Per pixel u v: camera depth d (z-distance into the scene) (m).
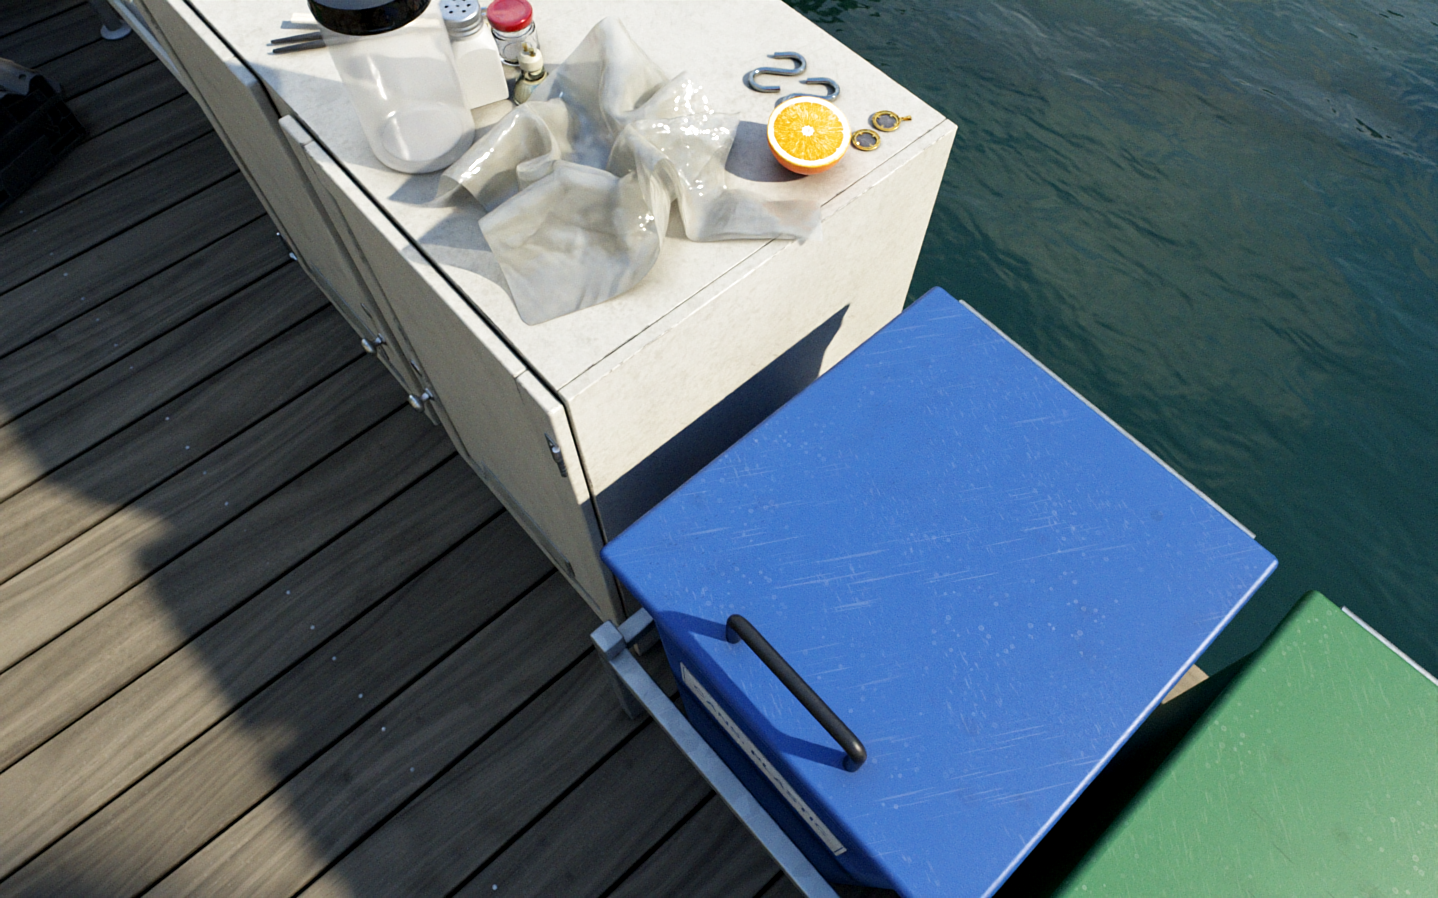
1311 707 0.743
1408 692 0.750
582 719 1.389
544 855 1.298
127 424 1.620
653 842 1.309
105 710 1.381
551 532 1.241
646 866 1.293
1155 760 0.809
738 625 0.712
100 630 1.439
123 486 1.560
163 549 1.506
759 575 0.788
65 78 2.033
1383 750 0.728
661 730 1.384
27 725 1.369
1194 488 0.846
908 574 0.791
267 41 0.928
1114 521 0.819
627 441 0.858
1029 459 0.848
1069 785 0.710
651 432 0.882
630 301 0.779
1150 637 0.768
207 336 1.710
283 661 1.422
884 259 0.995
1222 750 0.725
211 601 1.465
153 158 1.925
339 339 1.713
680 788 1.345
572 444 0.795
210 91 1.193
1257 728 0.734
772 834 0.985
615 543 0.800
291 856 1.290
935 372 0.891
